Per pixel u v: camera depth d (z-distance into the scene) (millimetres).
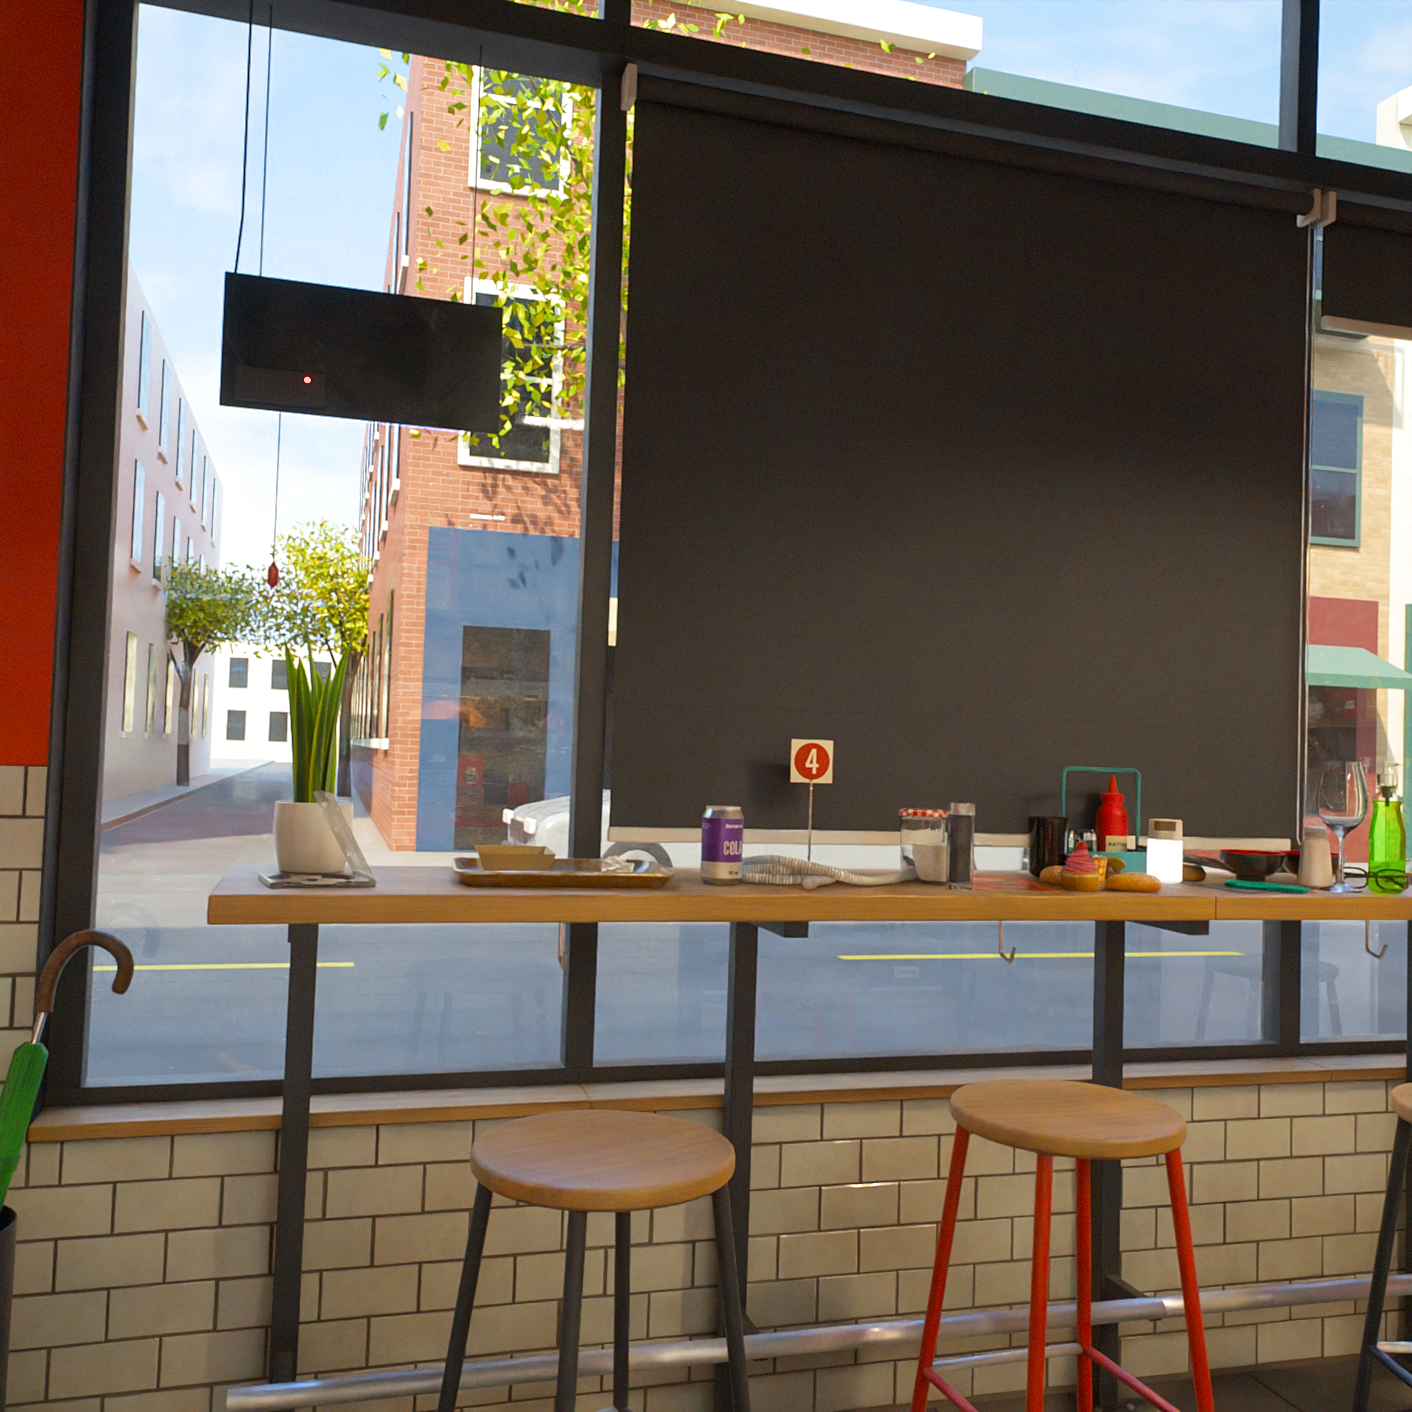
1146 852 2408
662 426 2315
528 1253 2141
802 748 2296
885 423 2438
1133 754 2565
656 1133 1697
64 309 1979
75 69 1993
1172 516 2608
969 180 2504
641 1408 2184
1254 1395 2431
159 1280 1981
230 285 2110
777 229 2390
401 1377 1864
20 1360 1926
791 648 2370
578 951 2265
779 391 2380
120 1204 1968
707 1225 2224
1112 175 2549
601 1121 1741
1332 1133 2590
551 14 2232
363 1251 2065
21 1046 1872
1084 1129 1784
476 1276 1639
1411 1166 2592
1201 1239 2499
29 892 1944
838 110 2387
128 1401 1965
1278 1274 2545
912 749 2432
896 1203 2323
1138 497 2589
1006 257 2522
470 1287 1635
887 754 2417
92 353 2072
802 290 2399
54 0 1988
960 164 2499
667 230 2329
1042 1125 1795
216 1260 2004
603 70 2313
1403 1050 2753
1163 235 2624
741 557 2349
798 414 2389
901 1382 2318
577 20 2245
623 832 2263
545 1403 2139
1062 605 2533
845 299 2423
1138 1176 2464
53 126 1982
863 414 2426
